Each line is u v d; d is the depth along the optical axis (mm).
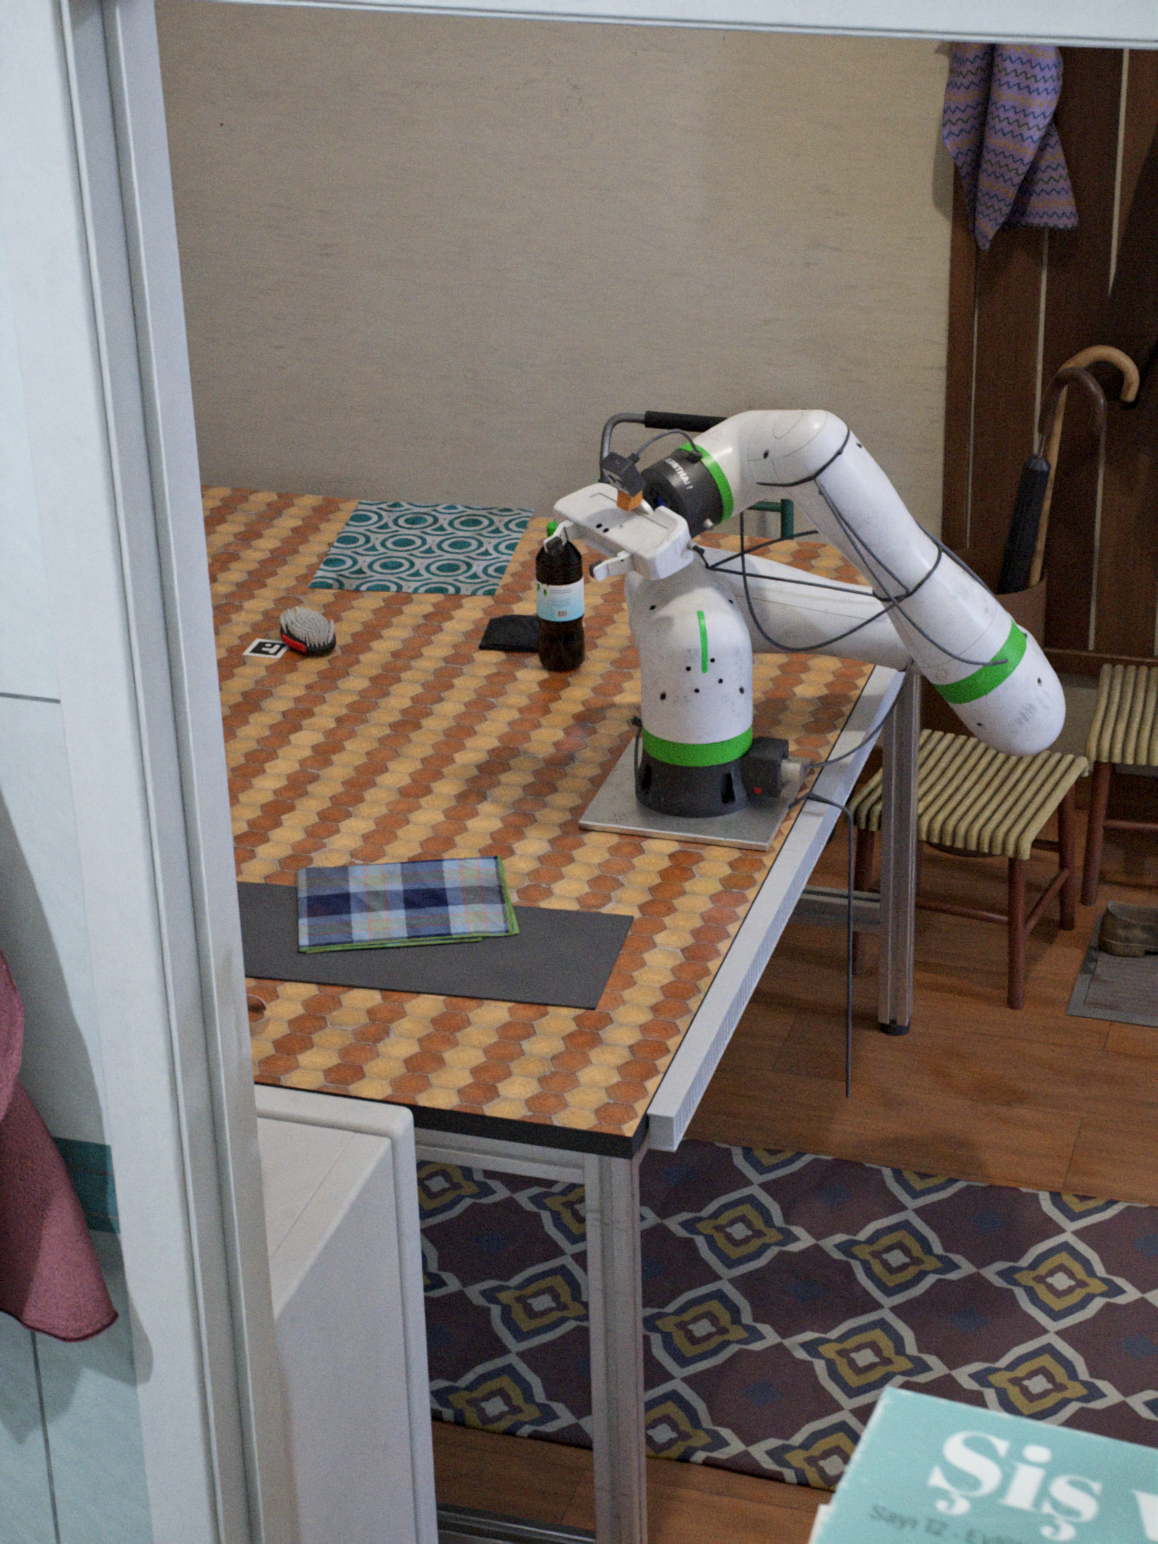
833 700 4015
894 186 5029
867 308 5134
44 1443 2499
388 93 5217
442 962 3428
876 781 4861
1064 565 5220
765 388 5250
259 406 5555
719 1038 3319
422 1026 3314
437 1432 3938
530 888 3581
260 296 5456
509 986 3378
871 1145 4494
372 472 5546
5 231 2003
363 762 3883
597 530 3608
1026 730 3728
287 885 3594
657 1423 3933
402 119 5230
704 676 3632
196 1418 2424
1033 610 5090
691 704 3648
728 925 3494
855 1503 890
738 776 3712
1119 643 5253
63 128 1963
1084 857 5086
